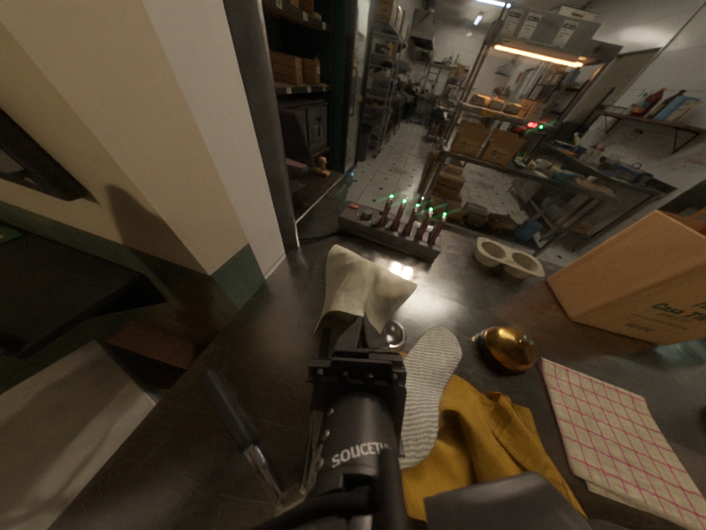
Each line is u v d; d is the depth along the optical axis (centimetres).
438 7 614.8
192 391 23.0
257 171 25.7
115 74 11.9
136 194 15.3
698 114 185.0
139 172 14.4
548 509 6.2
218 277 25.1
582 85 344.3
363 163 349.9
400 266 49.0
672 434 29.1
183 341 107.0
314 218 56.9
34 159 14.1
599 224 240.0
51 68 9.9
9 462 21.0
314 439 14.6
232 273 27.3
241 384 24.3
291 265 38.9
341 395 13.7
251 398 23.5
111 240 24.7
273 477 19.3
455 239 62.2
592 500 22.5
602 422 28.1
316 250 47.8
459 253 57.3
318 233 52.4
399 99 416.4
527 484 7.1
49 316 25.2
